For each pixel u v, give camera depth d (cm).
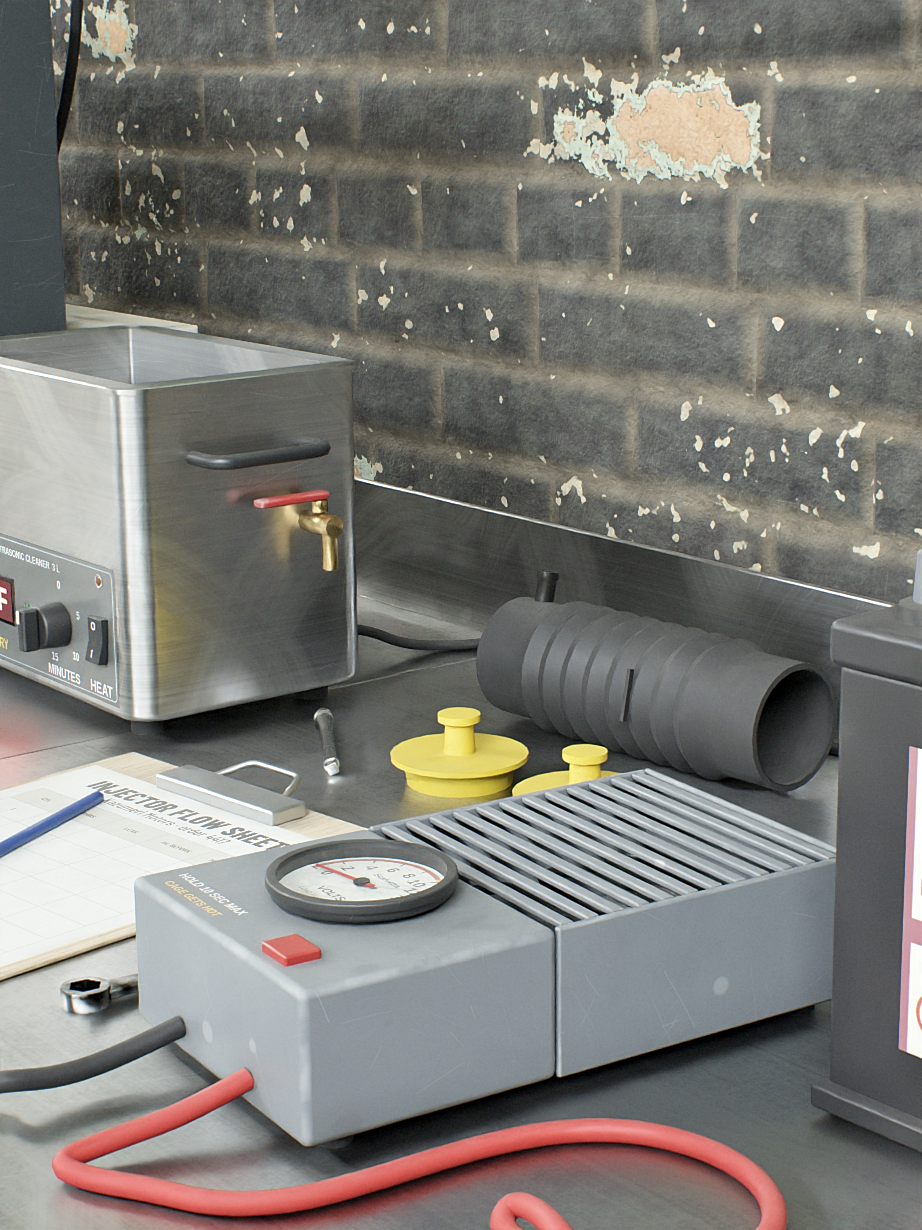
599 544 155.5
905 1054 88.9
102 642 141.3
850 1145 89.9
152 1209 85.5
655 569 151.5
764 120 143.5
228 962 92.0
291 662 146.6
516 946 91.9
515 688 141.0
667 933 96.0
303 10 178.6
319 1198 85.1
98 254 208.7
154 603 139.7
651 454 155.8
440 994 90.4
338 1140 90.0
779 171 142.9
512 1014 92.5
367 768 136.5
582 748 126.1
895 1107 89.8
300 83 180.4
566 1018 94.0
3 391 147.3
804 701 133.3
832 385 142.3
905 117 134.4
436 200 169.4
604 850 101.7
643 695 132.8
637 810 112.8
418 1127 91.7
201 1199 84.7
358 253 178.8
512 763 131.5
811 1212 84.8
